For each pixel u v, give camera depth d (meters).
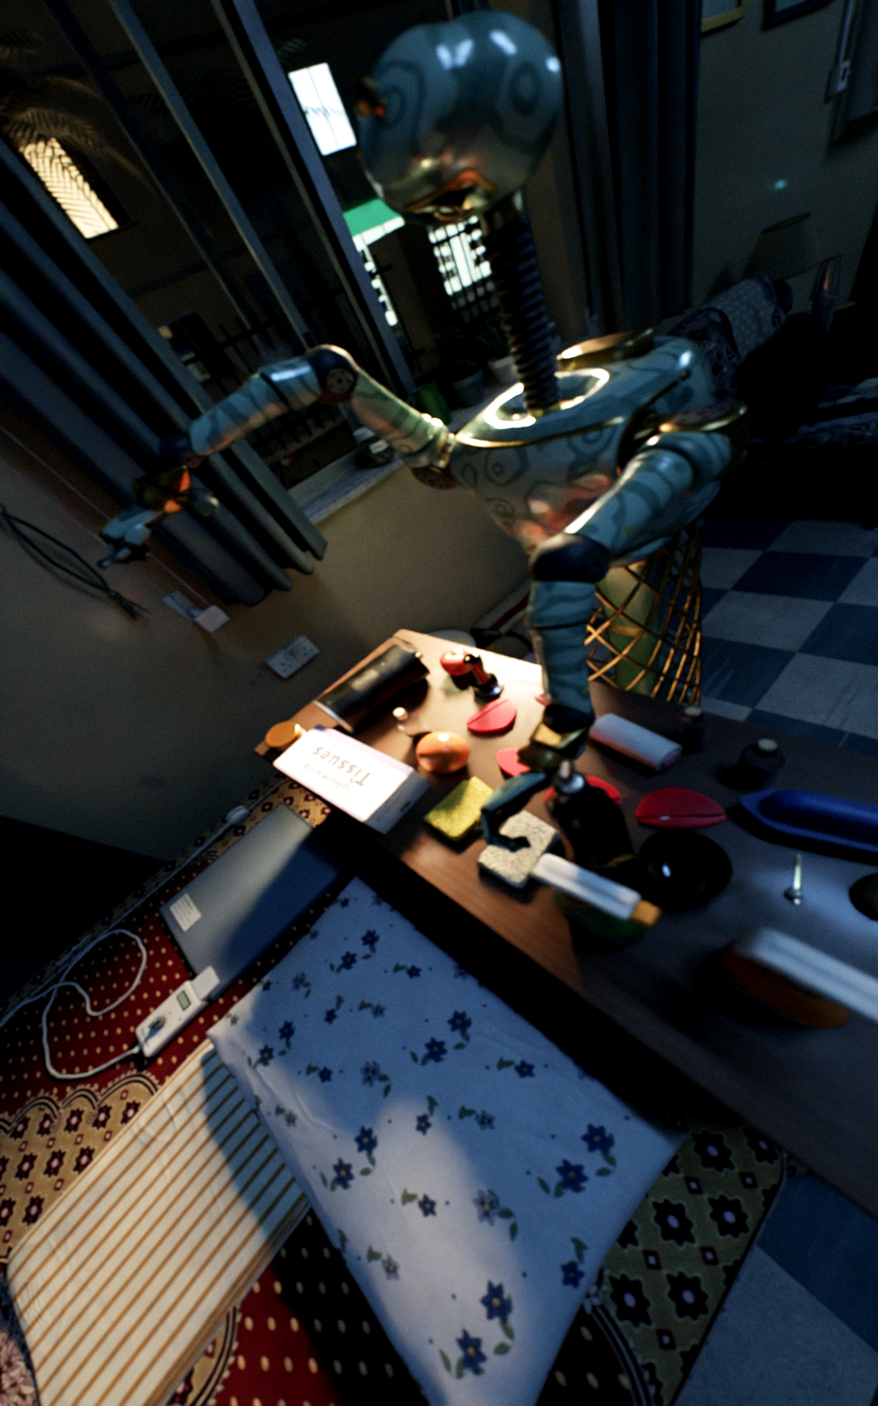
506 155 0.364
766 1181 0.541
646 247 1.403
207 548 0.935
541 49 0.325
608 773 0.638
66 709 1.064
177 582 1.103
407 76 0.331
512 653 1.763
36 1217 0.755
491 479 0.620
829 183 2.244
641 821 0.568
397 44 0.331
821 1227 0.718
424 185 0.390
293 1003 0.755
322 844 1.070
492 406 0.626
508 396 0.628
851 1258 0.691
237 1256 0.639
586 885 0.356
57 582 0.955
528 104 0.338
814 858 0.489
